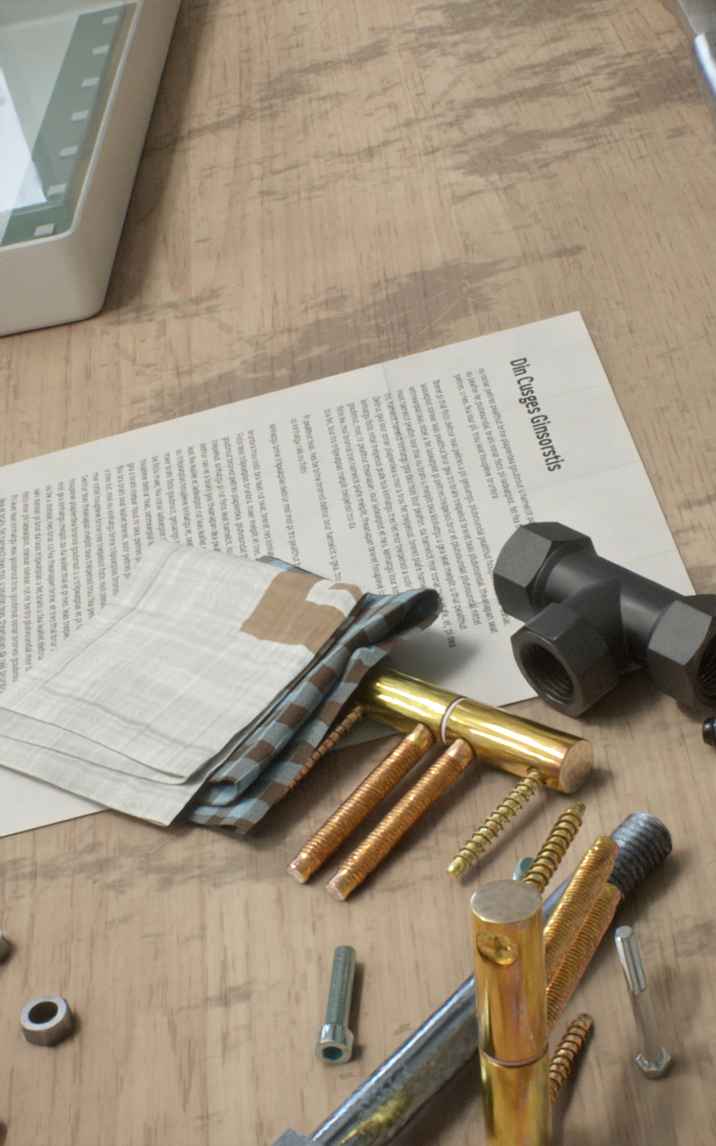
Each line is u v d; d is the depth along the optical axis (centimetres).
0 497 88.8
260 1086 63.0
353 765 72.4
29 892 71.2
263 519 83.7
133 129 108.2
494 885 54.9
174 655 77.2
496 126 103.7
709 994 61.9
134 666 77.2
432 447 84.8
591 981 63.2
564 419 84.3
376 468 84.6
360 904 67.6
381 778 70.1
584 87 104.9
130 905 69.7
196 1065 64.1
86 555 84.5
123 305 98.5
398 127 105.8
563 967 59.2
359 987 65.0
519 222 96.4
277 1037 64.2
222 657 76.5
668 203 95.0
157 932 68.6
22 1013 66.2
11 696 78.2
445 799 70.3
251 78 113.7
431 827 69.5
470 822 69.3
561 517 79.8
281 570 78.3
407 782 71.3
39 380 95.3
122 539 84.7
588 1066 60.9
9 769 75.9
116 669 77.4
